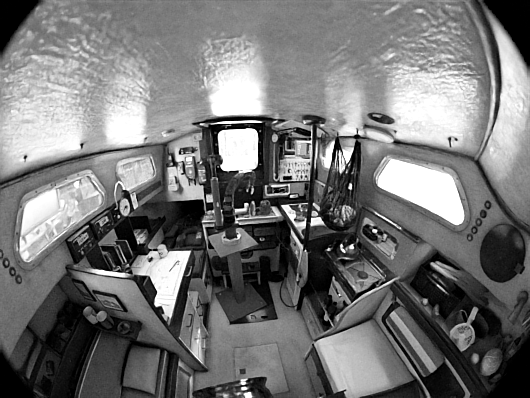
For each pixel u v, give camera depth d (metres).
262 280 2.011
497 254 0.182
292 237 1.565
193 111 0.769
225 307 1.610
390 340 0.660
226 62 0.301
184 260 1.216
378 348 0.640
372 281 0.867
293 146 1.913
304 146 1.638
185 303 0.948
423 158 0.596
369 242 1.125
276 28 0.177
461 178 0.389
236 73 0.373
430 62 0.124
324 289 1.495
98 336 0.448
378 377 0.454
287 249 2.085
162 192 1.866
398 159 0.775
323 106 0.670
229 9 0.125
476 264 0.299
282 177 2.013
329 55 0.245
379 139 0.803
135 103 0.395
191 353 0.768
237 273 1.516
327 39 0.190
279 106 0.799
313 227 1.565
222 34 0.187
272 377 0.893
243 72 0.369
